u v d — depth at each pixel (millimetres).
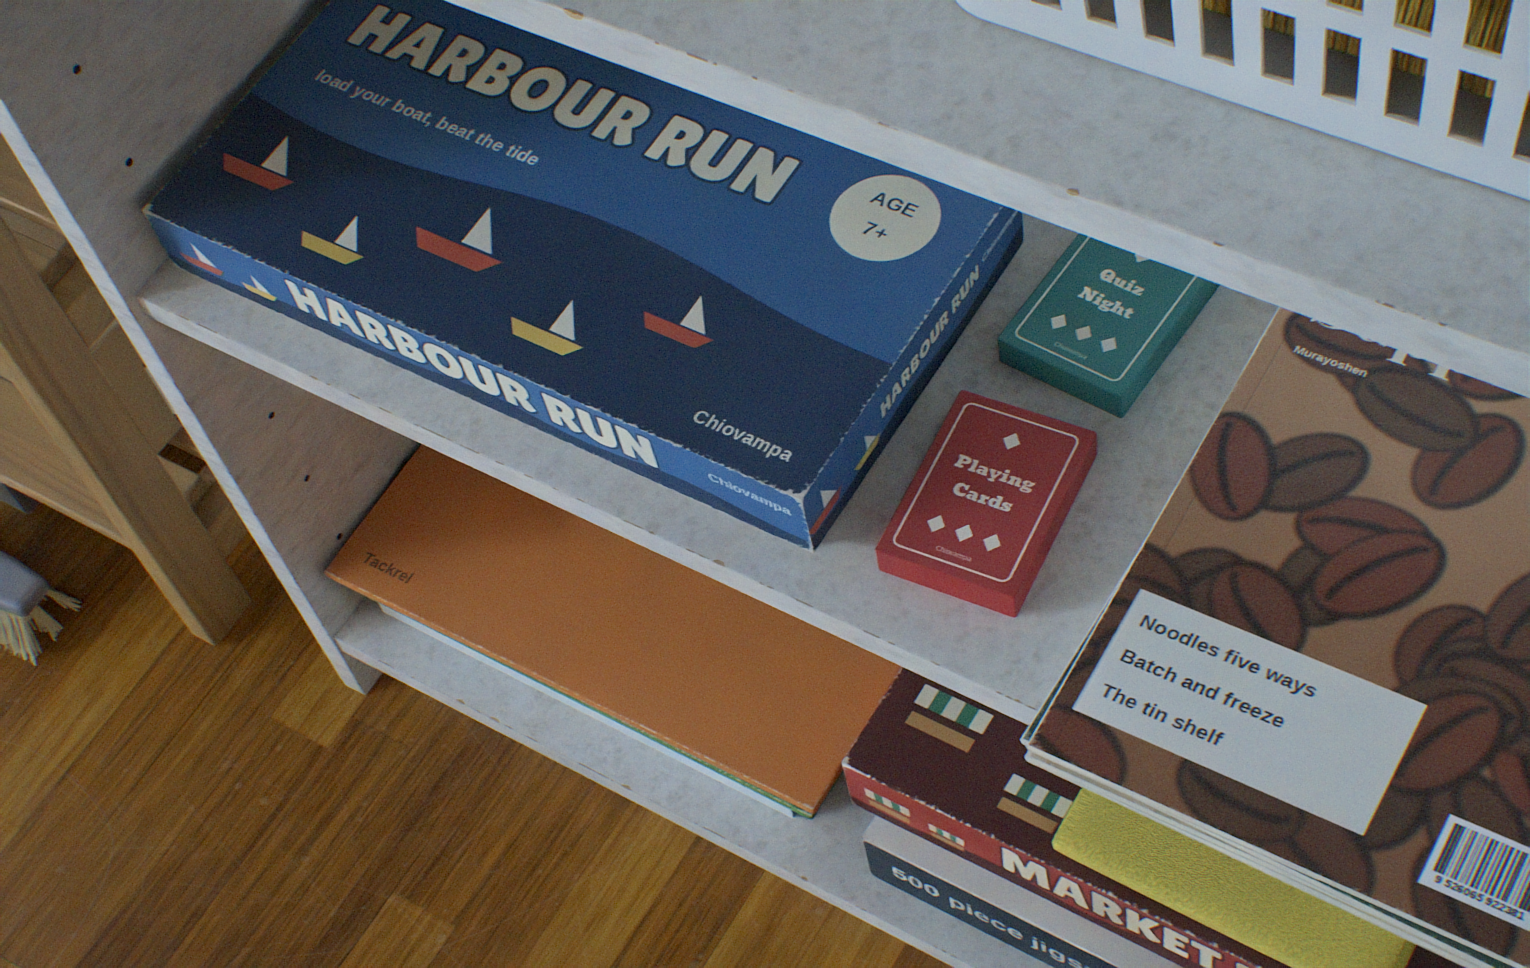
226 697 1493
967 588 960
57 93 1037
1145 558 947
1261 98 641
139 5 1060
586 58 1109
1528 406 959
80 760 1483
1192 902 1125
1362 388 976
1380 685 900
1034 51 676
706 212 1046
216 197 1095
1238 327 1027
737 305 1014
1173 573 941
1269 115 650
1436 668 901
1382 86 609
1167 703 910
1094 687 918
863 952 1334
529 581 1341
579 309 1026
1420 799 872
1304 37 609
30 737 1498
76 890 1432
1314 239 624
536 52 1117
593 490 1031
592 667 1303
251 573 1543
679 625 1310
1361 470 954
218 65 1123
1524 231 615
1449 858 858
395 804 1432
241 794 1452
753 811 1310
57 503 1473
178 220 1091
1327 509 947
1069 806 1175
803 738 1259
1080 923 1193
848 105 675
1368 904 858
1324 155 639
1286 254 622
